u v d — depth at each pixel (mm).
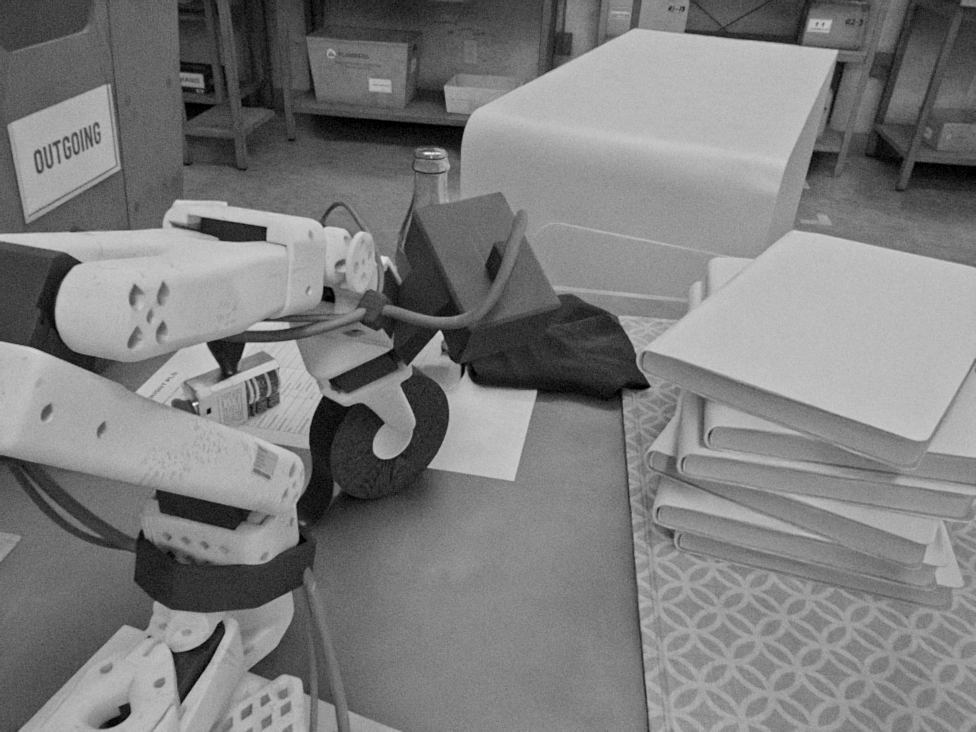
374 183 3384
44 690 377
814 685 393
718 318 476
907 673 402
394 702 378
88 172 541
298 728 332
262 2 4024
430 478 518
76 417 197
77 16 628
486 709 377
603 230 964
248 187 3277
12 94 457
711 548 461
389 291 364
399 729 367
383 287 345
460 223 364
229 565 305
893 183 3668
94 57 526
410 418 449
